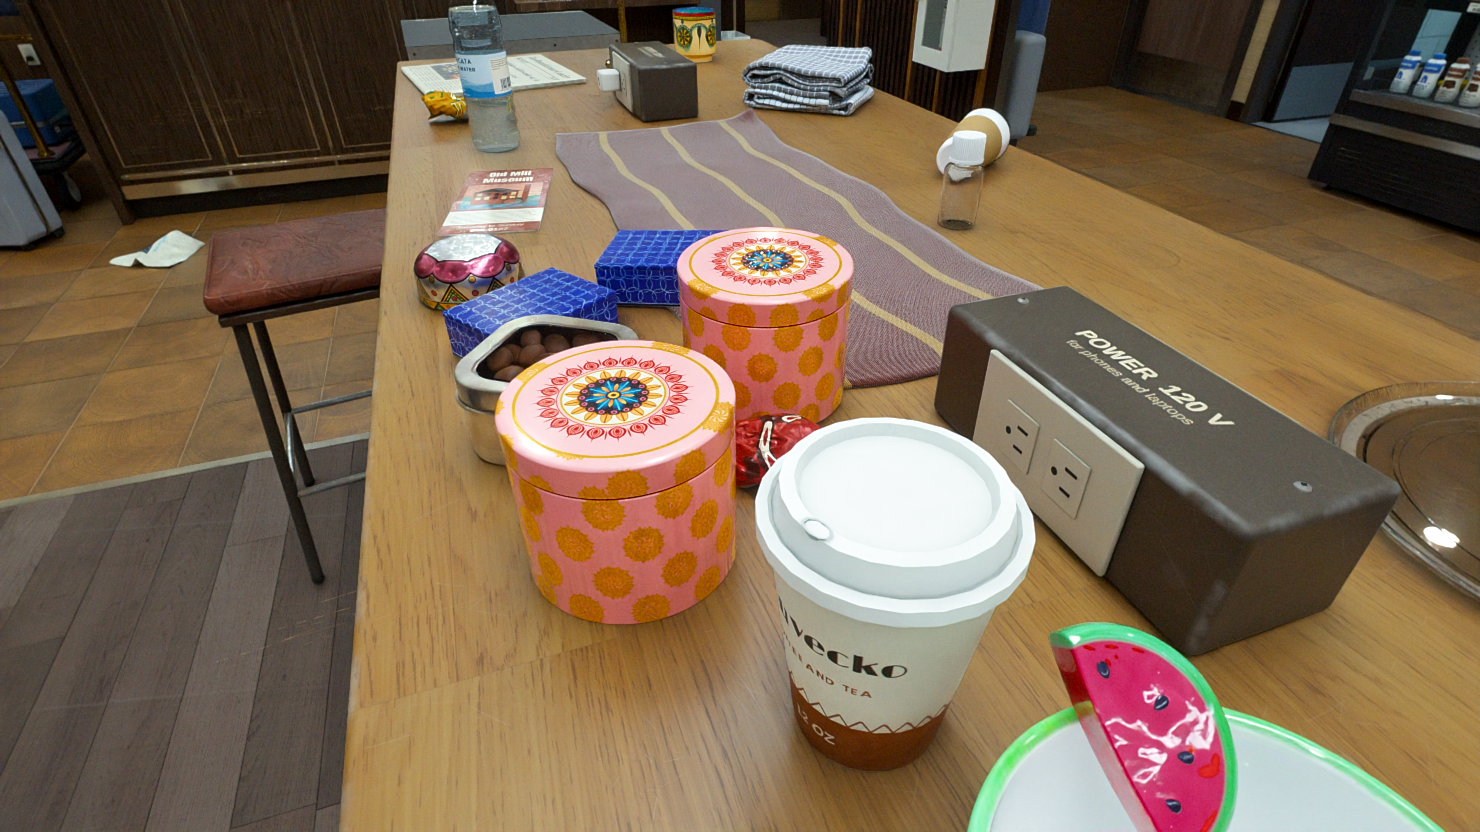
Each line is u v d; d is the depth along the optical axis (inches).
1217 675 13.31
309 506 72.36
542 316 19.78
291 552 67.33
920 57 135.50
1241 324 23.97
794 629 10.59
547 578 14.30
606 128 44.26
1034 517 16.68
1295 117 187.79
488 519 16.74
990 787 8.57
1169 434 13.94
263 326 64.32
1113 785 9.03
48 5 116.72
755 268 18.40
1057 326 17.40
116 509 72.17
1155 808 8.57
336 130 138.38
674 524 13.27
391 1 130.89
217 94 129.73
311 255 55.81
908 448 10.96
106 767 50.84
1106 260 28.14
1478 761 11.98
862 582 9.06
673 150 40.16
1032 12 145.84
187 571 65.51
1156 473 13.31
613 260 24.62
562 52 65.26
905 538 9.45
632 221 31.38
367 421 83.92
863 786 11.71
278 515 71.34
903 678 10.05
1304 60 179.40
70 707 54.62
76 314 105.80
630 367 14.77
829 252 19.07
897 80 157.65
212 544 68.21
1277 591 13.15
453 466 18.30
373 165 143.32
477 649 13.87
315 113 135.93
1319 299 25.38
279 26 127.55
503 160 39.12
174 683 56.22
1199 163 160.11
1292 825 9.29
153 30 122.46
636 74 44.11
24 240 122.68
